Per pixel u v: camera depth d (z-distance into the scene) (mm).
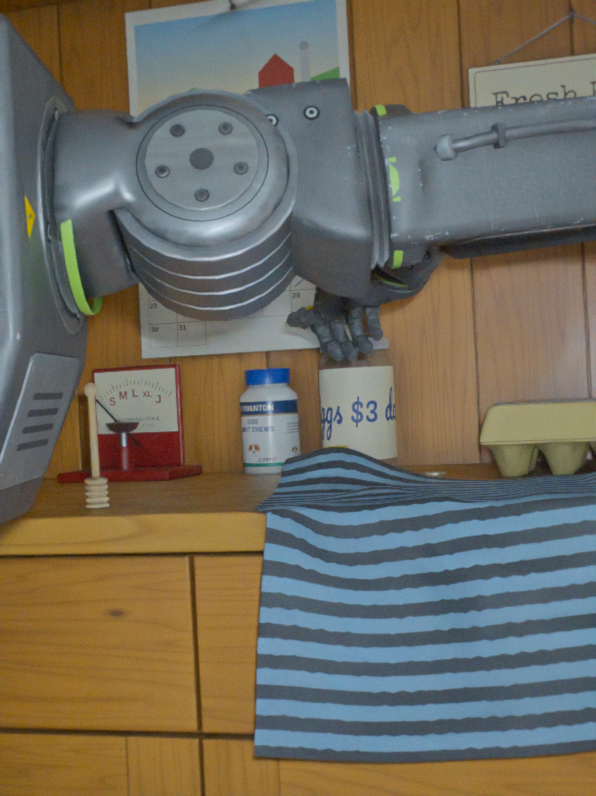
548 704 861
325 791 955
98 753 1006
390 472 1111
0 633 1028
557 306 1357
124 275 640
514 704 867
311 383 1433
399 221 589
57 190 572
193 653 983
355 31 1411
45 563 1015
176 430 1425
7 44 522
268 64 1432
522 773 914
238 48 1442
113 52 1491
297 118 597
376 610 908
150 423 1438
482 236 609
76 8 1503
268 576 887
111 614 1000
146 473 1366
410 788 937
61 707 1014
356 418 1319
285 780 964
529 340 1365
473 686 888
